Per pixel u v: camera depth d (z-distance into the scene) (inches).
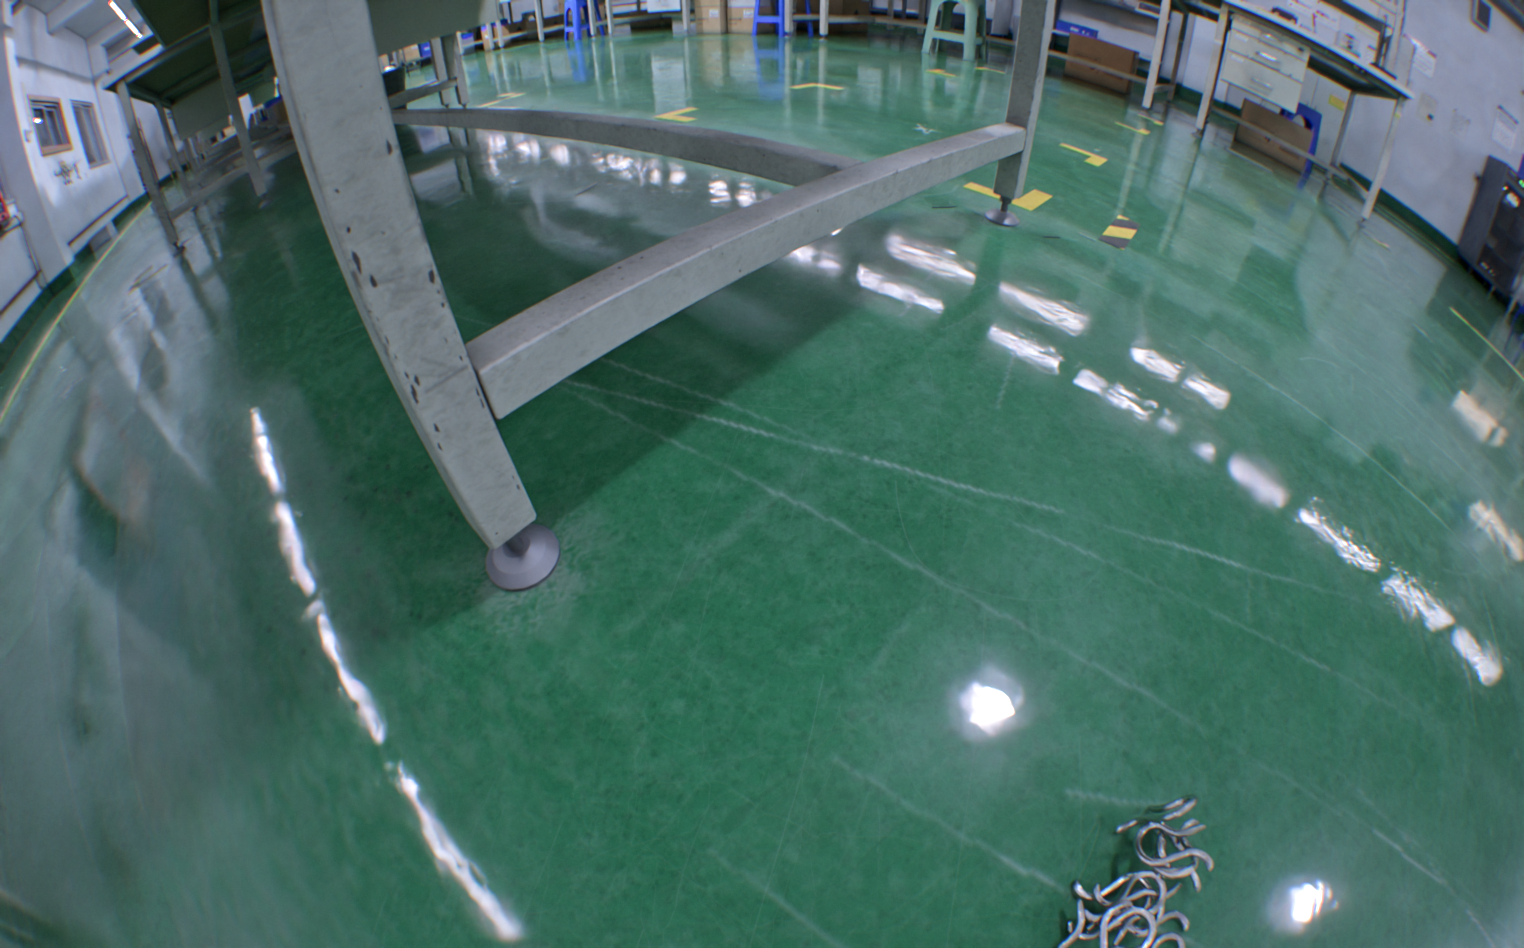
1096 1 149.40
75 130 89.24
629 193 35.75
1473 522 14.90
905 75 77.55
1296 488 17.20
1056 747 11.86
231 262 38.76
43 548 14.68
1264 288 30.20
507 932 9.06
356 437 19.69
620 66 90.62
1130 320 25.02
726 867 10.43
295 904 8.35
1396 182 100.64
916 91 66.18
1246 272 31.72
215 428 20.71
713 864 10.47
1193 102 145.56
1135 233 33.75
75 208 94.77
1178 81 150.66
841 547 16.12
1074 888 9.36
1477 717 8.43
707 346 22.76
